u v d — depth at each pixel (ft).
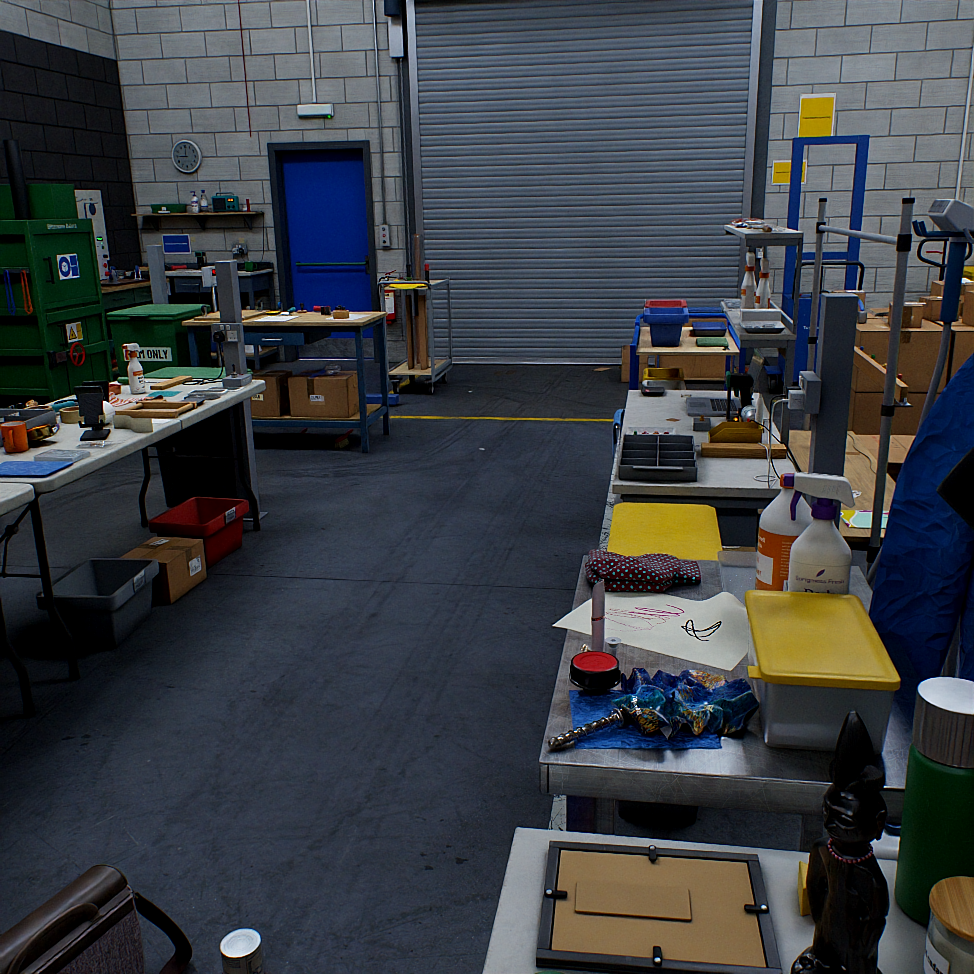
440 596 13.137
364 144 30.767
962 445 4.597
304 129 30.994
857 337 17.955
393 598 13.103
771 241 9.875
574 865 3.458
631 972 3.007
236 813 8.537
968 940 2.725
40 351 24.039
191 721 10.078
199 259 32.078
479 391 27.398
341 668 11.154
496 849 7.987
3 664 11.449
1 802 8.786
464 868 7.768
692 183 29.388
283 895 7.514
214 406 13.741
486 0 28.899
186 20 30.637
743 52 28.184
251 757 9.395
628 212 29.917
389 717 10.067
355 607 12.836
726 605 5.045
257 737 9.745
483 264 31.077
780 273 29.877
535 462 19.803
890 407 8.945
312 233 32.380
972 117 27.879
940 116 28.000
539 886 3.403
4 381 24.568
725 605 5.050
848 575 4.594
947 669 6.501
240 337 15.527
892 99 28.072
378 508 17.007
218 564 14.492
